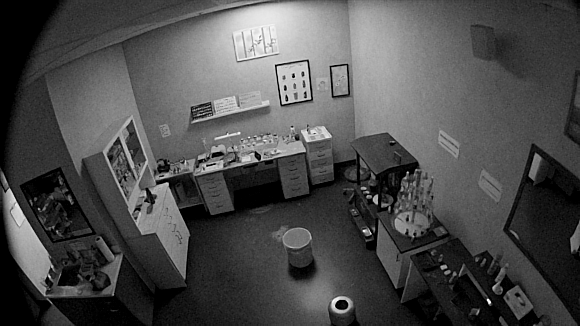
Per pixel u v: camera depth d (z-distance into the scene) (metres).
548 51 0.982
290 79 3.792
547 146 1.189
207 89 3.557
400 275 2.564
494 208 1.770
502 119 1.520
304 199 4.189
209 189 3.730
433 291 1.906
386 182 3.577
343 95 4.103
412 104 2.621
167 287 2.930
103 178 2.038
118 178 2.558
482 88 1.627
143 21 1.275
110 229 2.194
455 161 2.159
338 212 3.895
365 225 3.473
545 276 1.258
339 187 4.352
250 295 2.886
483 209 1.901
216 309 2.732
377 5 2.647
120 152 2.621
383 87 3.137
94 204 1.990
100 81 2.275
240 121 3.938
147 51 3.003
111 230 2.209
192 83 3.448
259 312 2.702
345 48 3.735
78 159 1.812
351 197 3.991
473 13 1.435
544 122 1.173
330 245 3.418
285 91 3.868
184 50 3.173
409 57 2.419
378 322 2.499
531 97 1.223
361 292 2.821
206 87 3.538
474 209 2.015
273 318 2.637
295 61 3.658
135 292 2.324
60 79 1.502
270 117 4.027
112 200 2.173
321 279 3.013
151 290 2.704
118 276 2.098
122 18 0.807
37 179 1.620
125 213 2.283
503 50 1.317
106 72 2.412
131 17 0.901
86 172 1.929
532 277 1.402
